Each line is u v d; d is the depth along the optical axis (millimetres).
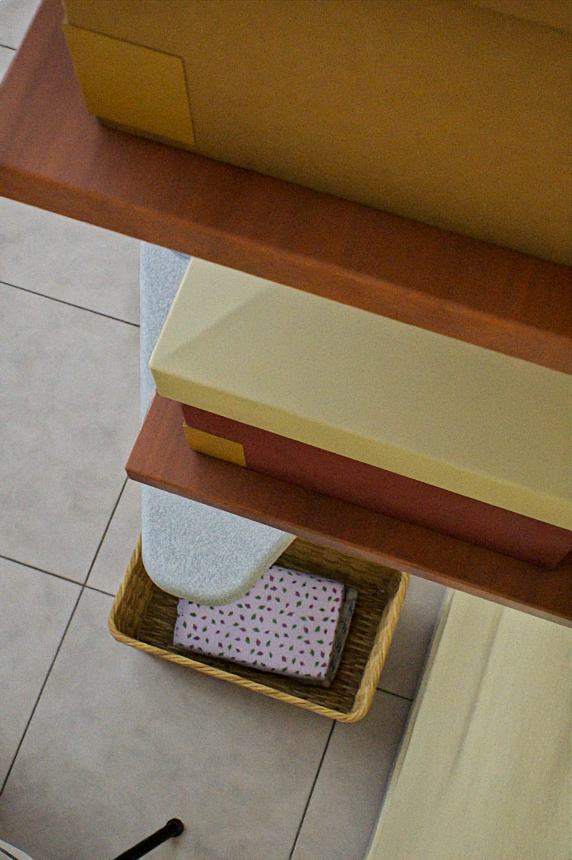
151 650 1695
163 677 1849
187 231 314
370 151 285
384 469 521
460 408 474
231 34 260
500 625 1036
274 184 314
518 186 278
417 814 1230
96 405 1992
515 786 693
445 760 1128
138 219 317
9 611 1884
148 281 1119
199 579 1029
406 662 1853
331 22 245
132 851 1669
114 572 1902
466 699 1117
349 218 310
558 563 585
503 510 517
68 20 278
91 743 1819
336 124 279
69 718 1831
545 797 595
